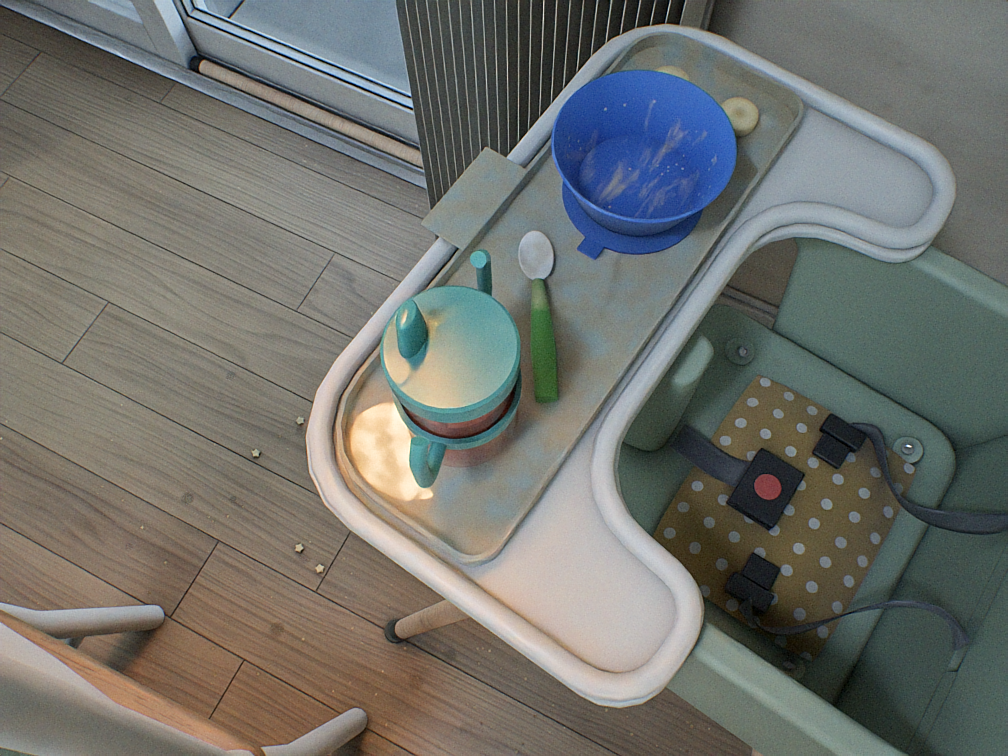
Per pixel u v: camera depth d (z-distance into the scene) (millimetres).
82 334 1384
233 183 1491
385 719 1168
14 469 1300
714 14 881
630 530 509
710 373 766
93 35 1601
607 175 599
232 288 1414
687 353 593
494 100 997
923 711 561
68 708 385
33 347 1375
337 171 1500
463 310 452
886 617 682
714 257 593
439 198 1240
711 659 507
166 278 1421
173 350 1373
